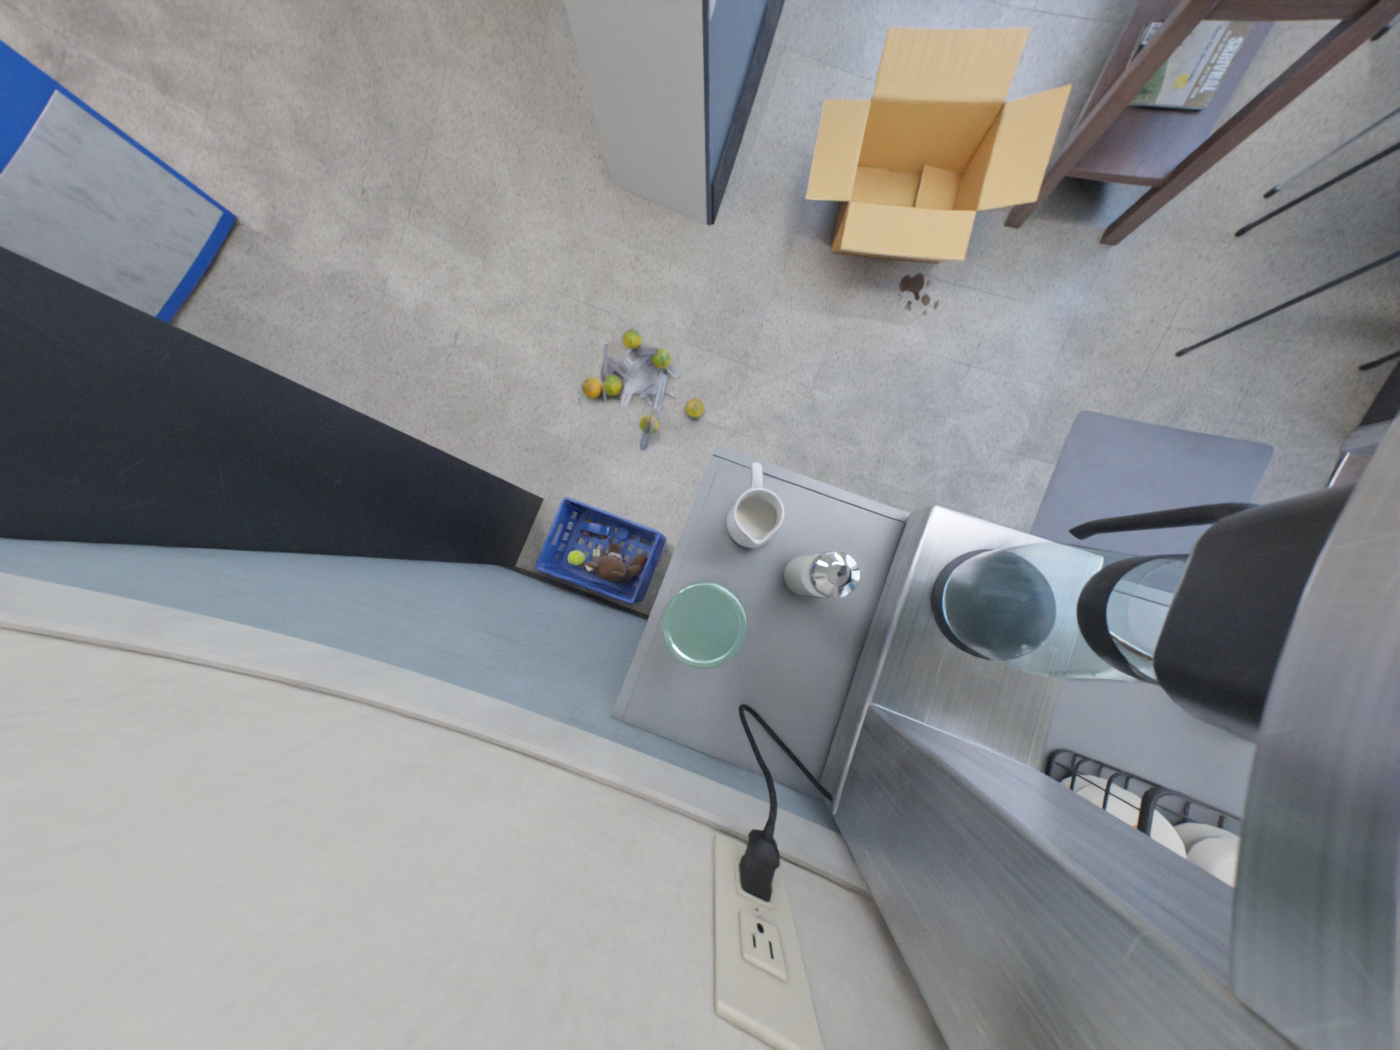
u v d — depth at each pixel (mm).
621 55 1128
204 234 1369
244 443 585
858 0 1475
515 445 1364
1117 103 1162
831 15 1473
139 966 178
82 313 473
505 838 253
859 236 1251
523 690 450
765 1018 210
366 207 1423
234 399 564
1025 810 243
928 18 1470
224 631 378
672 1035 194
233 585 500
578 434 1368
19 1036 164
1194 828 439
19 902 193
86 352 479
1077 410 1374
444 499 921
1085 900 185
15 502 482
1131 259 1410
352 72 1451
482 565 1139
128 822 222
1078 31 1461
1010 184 1246
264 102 1440
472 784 286
